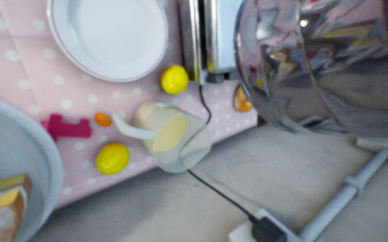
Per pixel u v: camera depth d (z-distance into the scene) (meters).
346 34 0.052
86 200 0.423
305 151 0.541
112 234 0.338
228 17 0.320
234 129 0.606
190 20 0.364
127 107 0.396
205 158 0.548
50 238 0.343
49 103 0.320
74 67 0.326
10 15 0.271
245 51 0.094
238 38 0.098
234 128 0.604
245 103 0.555
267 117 0.106
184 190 0.429
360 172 0.413
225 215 0.357
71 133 0.337
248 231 0.284
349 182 0.382
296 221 0.336
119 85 0.376
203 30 0.359
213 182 0.448
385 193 0.383
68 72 0.323
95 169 0.390
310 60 0.063
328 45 0.057
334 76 0.059
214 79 0.380
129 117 0.404
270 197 0.391
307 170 0.463
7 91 0.288
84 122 0.345
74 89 0.335
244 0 0.101
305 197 0.384
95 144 0.378
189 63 0.406
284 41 0.071
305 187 0.410
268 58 0.080
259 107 0.104
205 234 0.324
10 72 0.285
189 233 0.328
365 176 0.402
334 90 0.062
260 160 0.517
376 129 0.064
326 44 0.057
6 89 0.287
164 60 0.415
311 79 0.066
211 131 0.551
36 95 0.308
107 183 0.412
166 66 0.421
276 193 0.400
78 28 0.273
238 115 0.599
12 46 0.279
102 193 0.440
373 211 0.346
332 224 0.327
